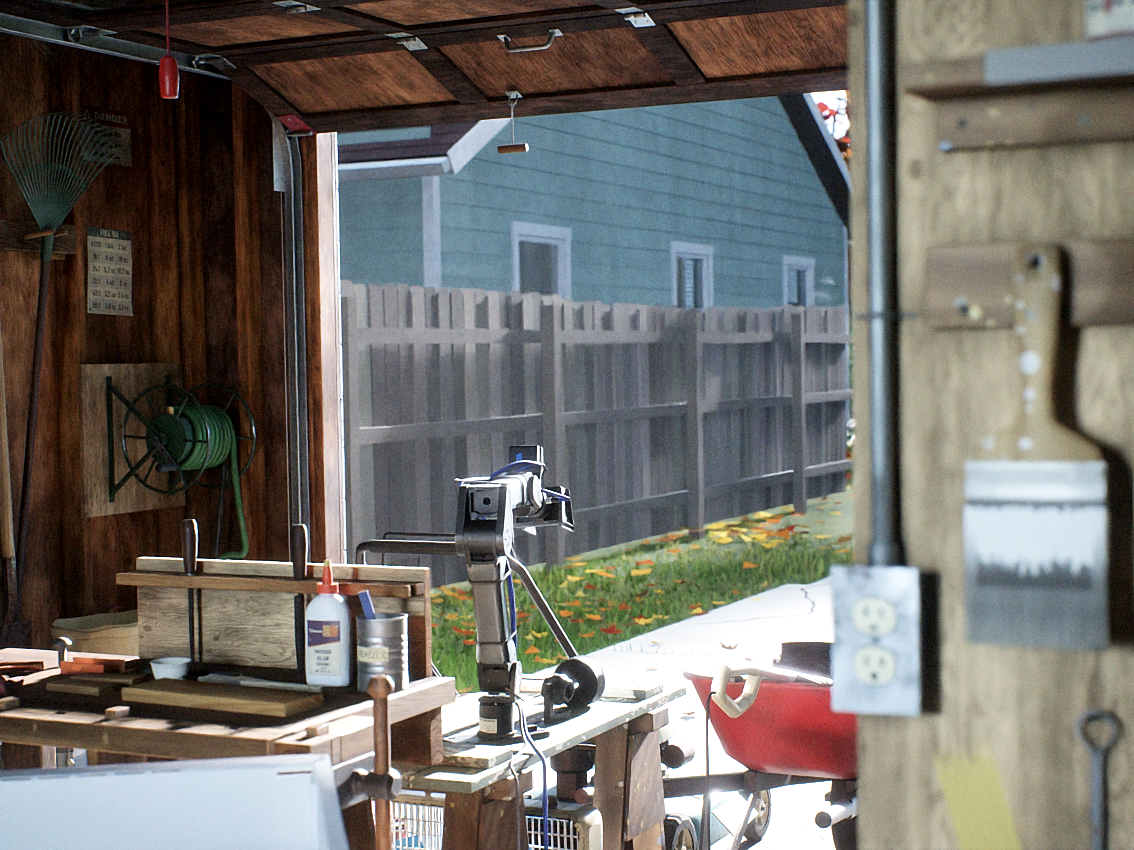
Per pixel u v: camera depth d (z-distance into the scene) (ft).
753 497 50.680
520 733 10.799
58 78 19.065
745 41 16.451
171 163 20.448
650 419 44.403
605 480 42.123
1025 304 4.487
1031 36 4.626
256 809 7.306
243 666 9.959
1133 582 4.572
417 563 34.652
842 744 14.099
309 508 19.945
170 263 20.461
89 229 19.660
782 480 52.408
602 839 11.235
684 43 16.637
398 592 9.340
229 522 20.766
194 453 19.232
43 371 19.043
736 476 49.512
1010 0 4.645
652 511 44.496
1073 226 4.600
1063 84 4.454
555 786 16.587
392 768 10.102
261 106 20.351
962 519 4.751
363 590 9.078
